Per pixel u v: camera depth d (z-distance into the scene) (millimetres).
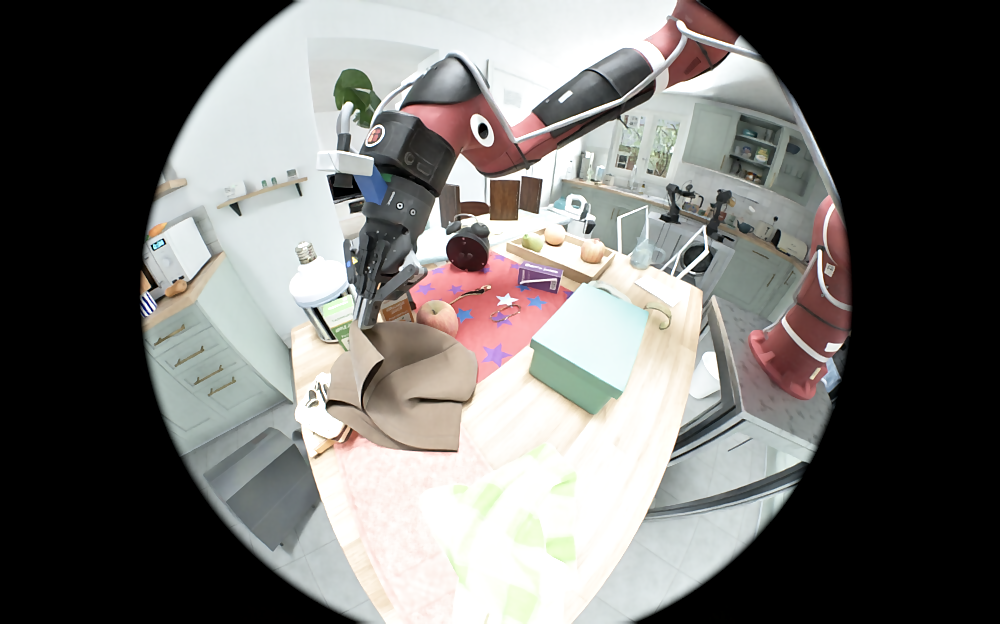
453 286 526
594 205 2682
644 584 389
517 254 669
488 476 198
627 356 255
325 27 572
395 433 217
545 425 265
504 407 287
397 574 115
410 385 286
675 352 362
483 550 138
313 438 202
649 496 177
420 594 102
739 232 1504
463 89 175
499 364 347
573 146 2646
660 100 1817
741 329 362
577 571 124
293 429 878
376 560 122
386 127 152
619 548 136
